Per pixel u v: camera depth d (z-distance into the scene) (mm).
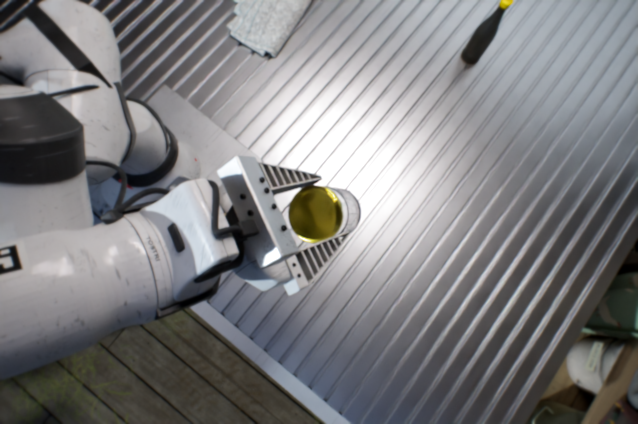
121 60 911
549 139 901
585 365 1285
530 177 892
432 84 936
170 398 1427
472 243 843
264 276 355
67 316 240
